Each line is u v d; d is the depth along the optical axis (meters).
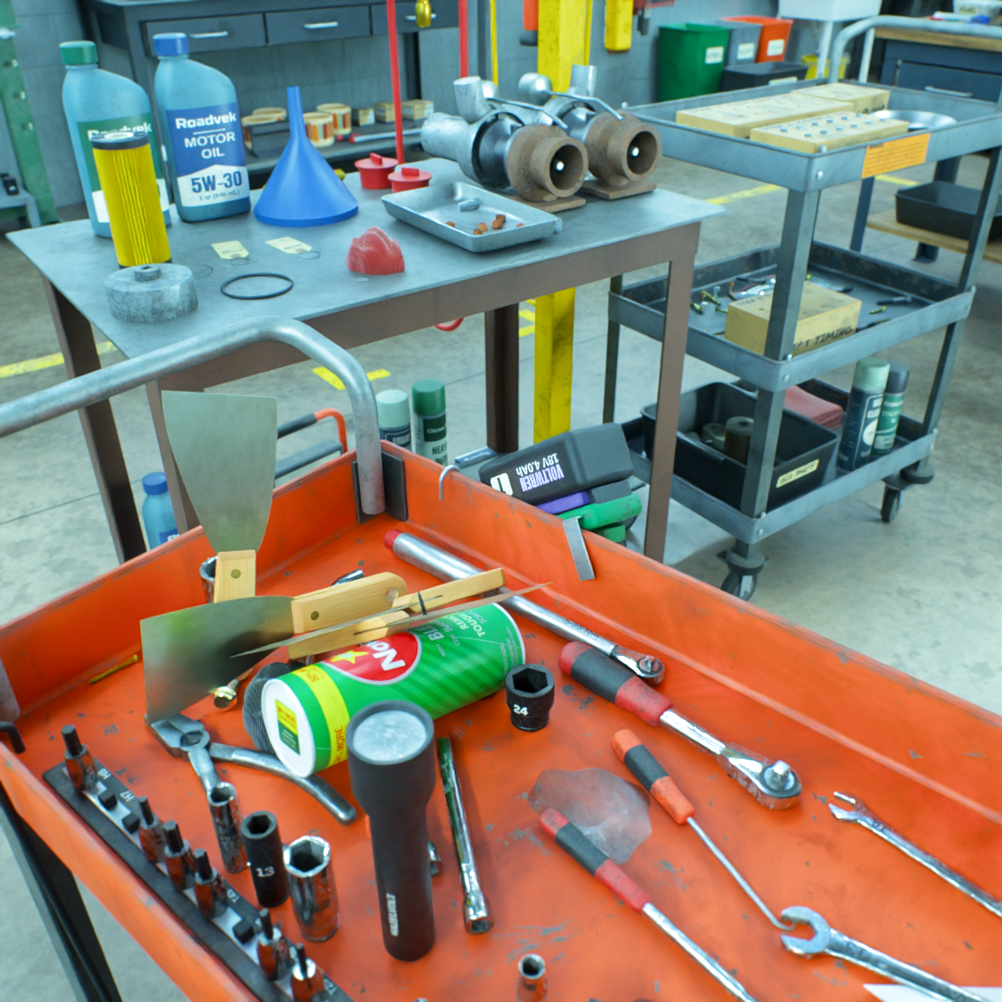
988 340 3.154
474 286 1.222
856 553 2.150
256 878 0.564
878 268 2.087
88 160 1.245
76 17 4.285
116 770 0.668
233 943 0.555
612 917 0.570
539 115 1.502
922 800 0.641
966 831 0.620
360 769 0.457
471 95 1.393
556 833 0.608
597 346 3.134
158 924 0.487
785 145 1.538
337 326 1.128
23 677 0.708
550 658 0.763
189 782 0.659
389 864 0.500
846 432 2.018
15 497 2.376
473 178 1.459
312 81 5.042
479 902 0.560
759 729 0.697
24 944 1.363
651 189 1.476
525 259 1.216
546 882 0.591
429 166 1.630
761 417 1.708
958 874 0.587
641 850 0.610
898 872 0.594
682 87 6.181
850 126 1.588
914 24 1.934
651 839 0.617
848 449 2.027
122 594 0.750
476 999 0.528
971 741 0.618
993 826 0.623
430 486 0.887
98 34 4.365
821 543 2.184
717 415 2.217
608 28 1.869
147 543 2.204
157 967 1.333
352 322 1.138
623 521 2.198
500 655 0.690
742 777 0.645
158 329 1.030
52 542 2.210
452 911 0.574
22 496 2.380
